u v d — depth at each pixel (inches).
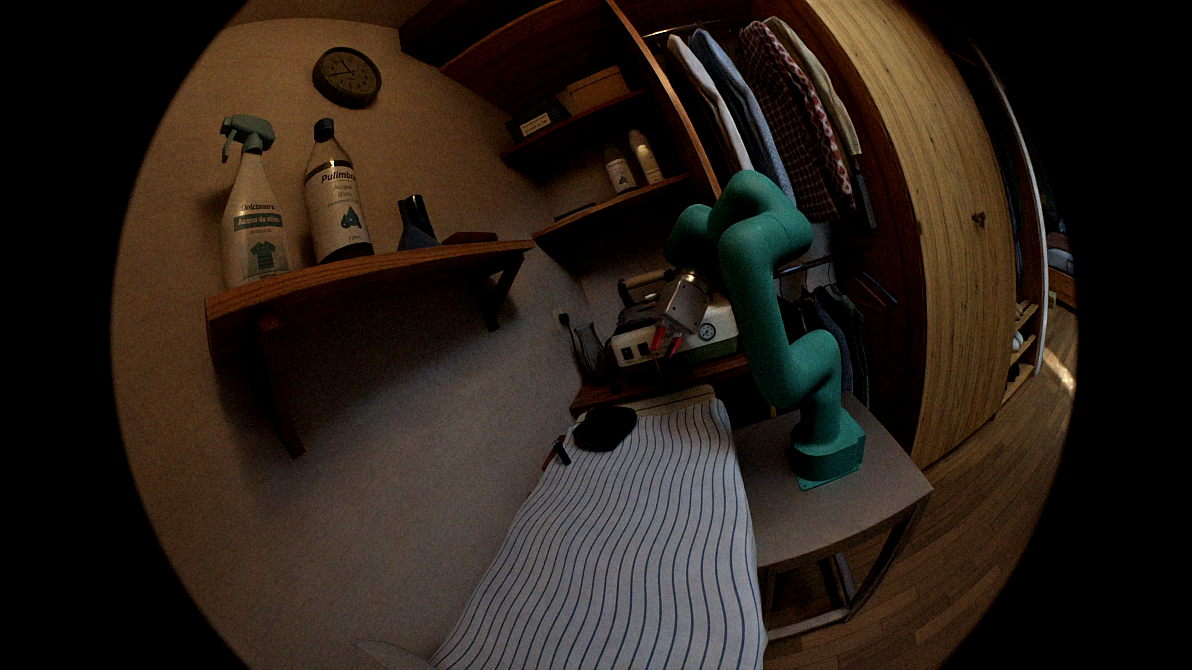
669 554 12.33
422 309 19.72
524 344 31.50
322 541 7.81
